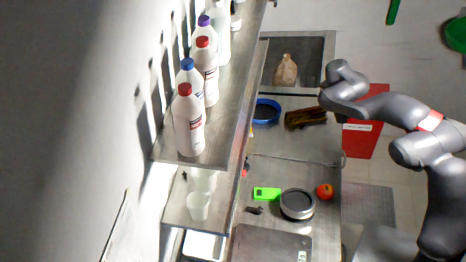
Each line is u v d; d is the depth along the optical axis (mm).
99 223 1112
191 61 1336
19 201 765
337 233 1898
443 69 2851
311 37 2854
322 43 2844
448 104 2994
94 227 1085
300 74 3040
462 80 2864
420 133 1575
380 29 2796
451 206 1565
